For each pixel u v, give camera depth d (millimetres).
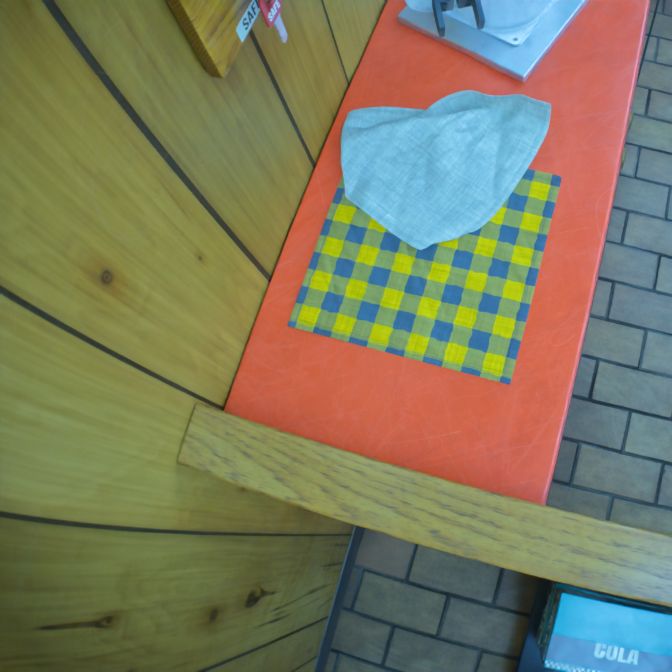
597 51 780
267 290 687
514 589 1392
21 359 349
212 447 571
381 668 1337
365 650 1352
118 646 498
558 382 642
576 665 1017
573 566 526
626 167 1744
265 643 916
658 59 1869
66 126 348
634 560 526
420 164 725
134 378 481
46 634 388
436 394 642
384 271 688
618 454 1487
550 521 540
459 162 727
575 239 694
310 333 668
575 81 765
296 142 681
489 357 652
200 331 573
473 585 1398
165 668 595
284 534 918
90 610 451
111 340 443
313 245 703
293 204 712
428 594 1394
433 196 715
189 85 466
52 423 388
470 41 775
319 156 751
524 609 1375
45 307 365
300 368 656
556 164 726
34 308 354
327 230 707
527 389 641
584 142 735
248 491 756
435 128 718
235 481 560
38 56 307
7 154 304
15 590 353
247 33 495
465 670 1332
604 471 1475
